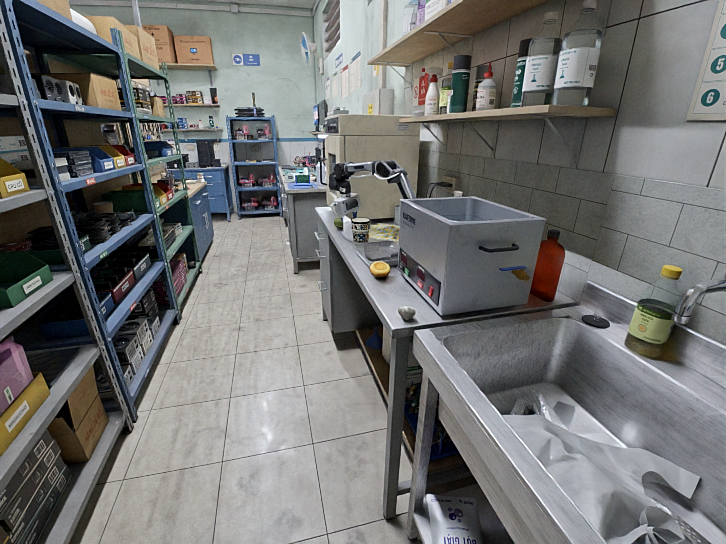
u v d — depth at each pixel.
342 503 1.274
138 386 1.704
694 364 0.698
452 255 0.836
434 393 0.886
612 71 0.825
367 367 2.037
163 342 2.262
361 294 2.045
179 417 1.659
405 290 1.072
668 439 0.682
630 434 0.762
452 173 1.631
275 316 2.599
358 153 1.719
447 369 0.713
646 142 0.766
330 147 1.919
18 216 1.569
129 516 1.208
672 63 0.693
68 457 1.260
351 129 1.666
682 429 0.655
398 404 0.998
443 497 1.104
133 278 1.958
